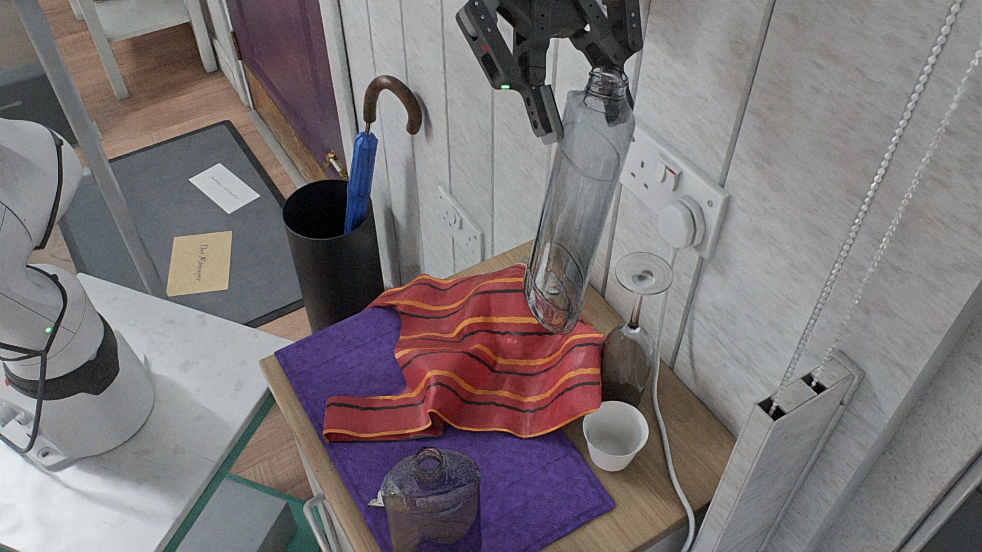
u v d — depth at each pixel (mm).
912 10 539
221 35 2718
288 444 1840
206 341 1125
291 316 2101
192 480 979
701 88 749
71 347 901
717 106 740
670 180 821
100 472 987
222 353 1111
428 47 1258
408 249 1780
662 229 832
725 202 776
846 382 702
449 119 1296
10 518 947
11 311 806
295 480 1778
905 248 619
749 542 908
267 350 1114
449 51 1196
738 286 816
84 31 3081
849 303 692
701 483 886
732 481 762
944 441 706
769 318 793
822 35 609
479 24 524
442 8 1166
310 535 1460
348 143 1799
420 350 960
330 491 884
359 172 1548
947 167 561
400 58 1378
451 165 1366
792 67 646
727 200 776
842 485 795
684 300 911
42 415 943
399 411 940
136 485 975
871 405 717
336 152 1996
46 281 876
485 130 1194
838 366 710
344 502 875
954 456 703
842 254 545
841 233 669
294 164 2498
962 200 561
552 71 966
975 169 544
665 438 918
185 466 992
